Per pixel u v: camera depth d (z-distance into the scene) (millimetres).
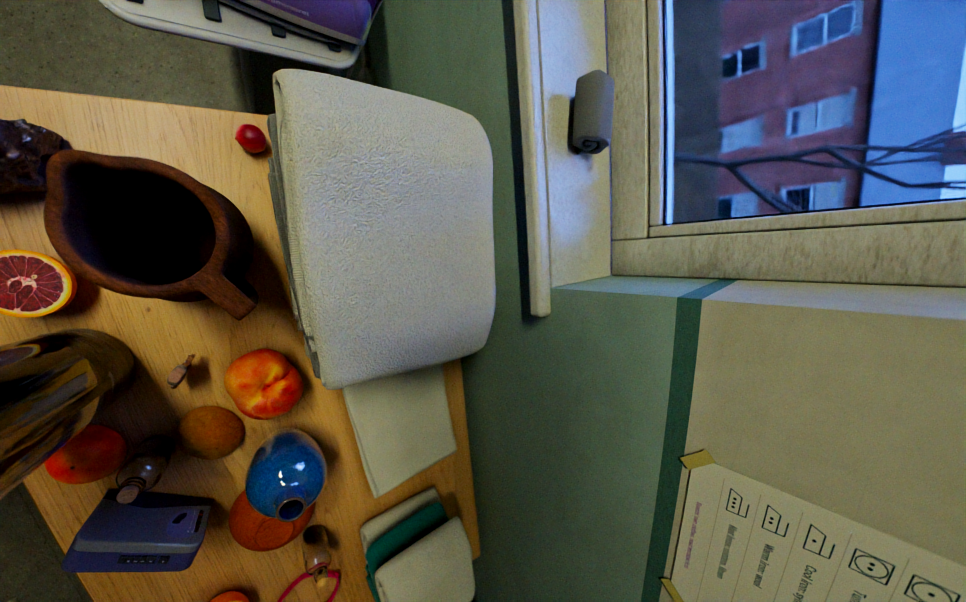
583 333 371
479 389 607
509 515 607
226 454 368
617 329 331
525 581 606
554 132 367
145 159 189
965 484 147
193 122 316
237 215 289
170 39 797
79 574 294
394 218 292
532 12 320
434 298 332
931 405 155
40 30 640
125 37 738
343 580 503
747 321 229
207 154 329
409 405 528
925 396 156
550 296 405
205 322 350
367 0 326
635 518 352
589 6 381
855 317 177
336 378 289
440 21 480
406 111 287
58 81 675
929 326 152
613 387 349
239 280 304
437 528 484
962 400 145
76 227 181
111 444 294
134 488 257
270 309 393
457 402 614
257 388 333
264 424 404
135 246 279
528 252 390
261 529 368
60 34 662
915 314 158
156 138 299
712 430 265
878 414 174
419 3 521
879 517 179
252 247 313
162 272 304
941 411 152
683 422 286
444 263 336
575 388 398
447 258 338
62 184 166
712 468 268
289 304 407
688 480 290
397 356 325
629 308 315
